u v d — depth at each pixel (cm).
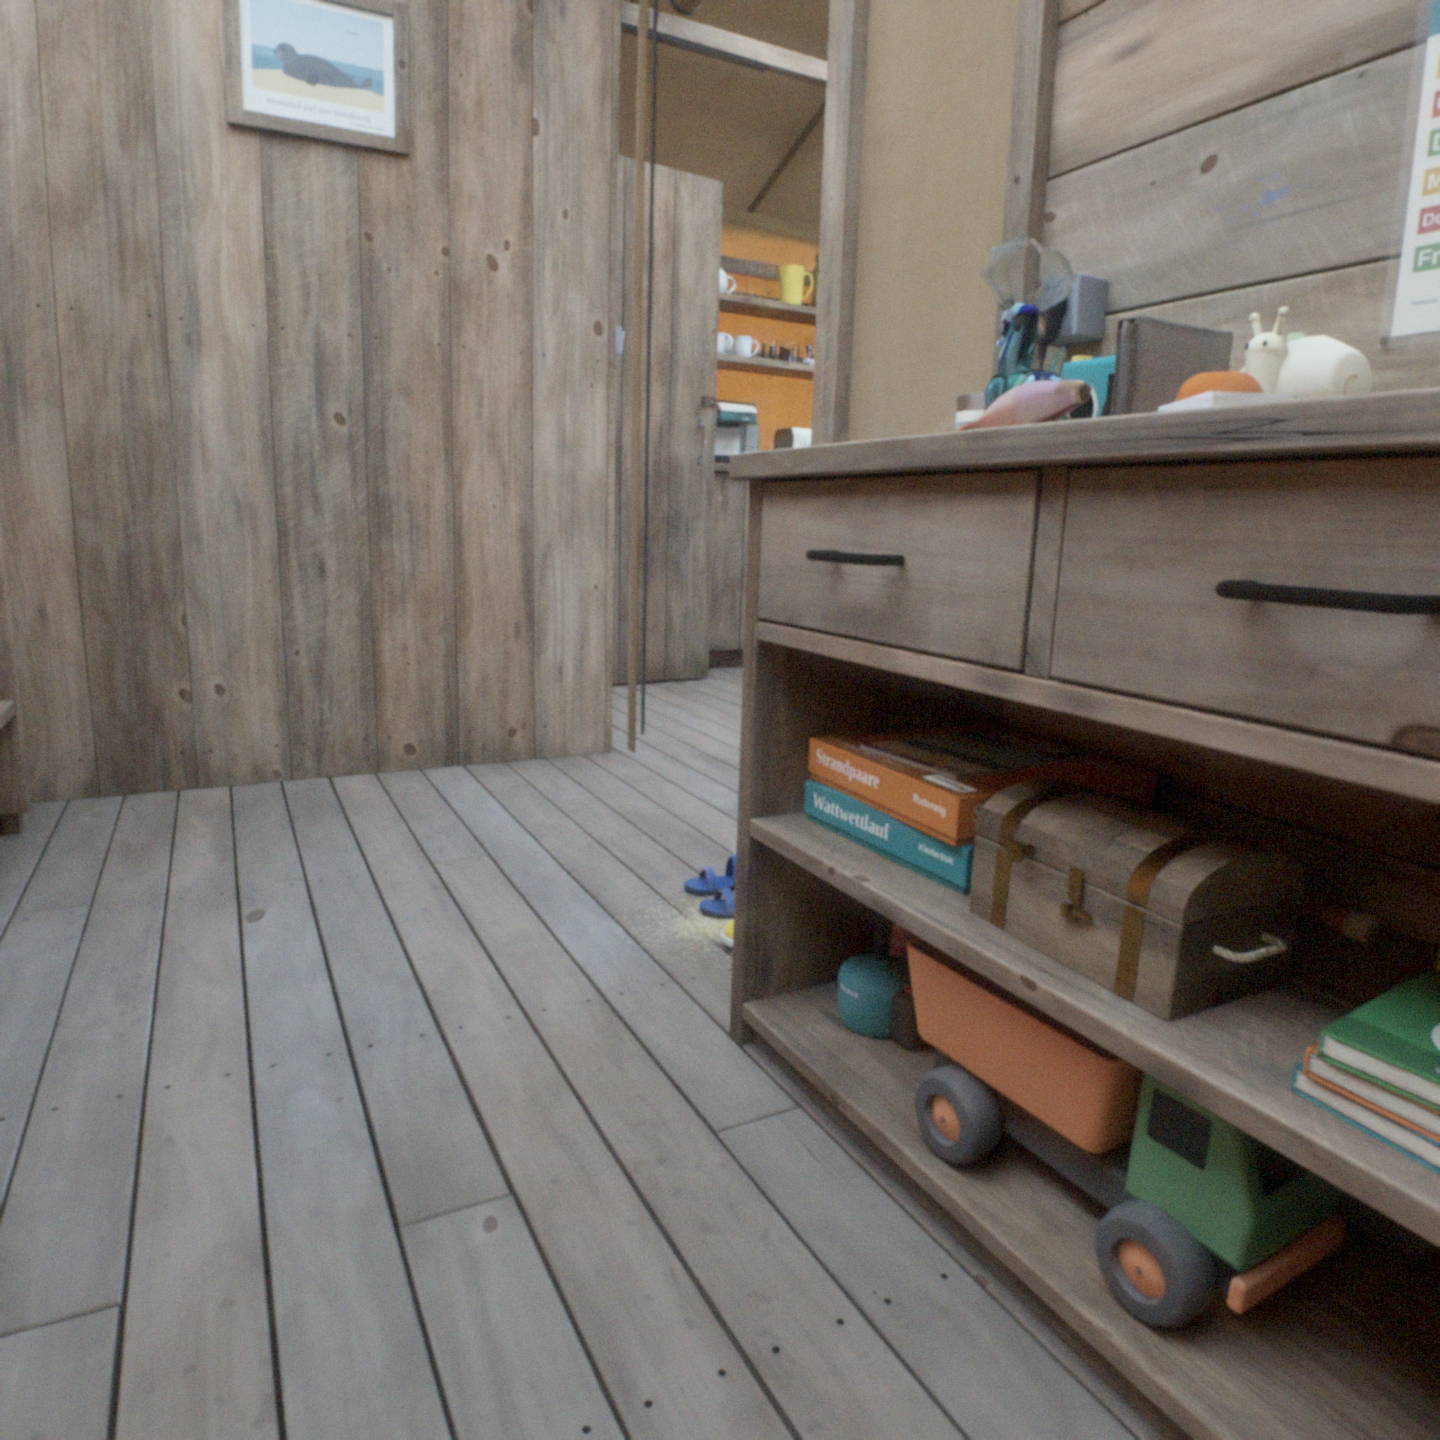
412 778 235.3
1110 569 64.6
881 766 99.5
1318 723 52.7
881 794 99.5
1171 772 105.3
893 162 149.6
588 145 232.8
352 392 219.0
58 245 187.6
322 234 209.6
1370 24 80.0
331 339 214.7
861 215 158.5
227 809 205.6
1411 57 77.4
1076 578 67.2
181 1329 73.5
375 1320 75.4
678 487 374.3
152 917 149.5
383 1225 86.0
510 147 224.5
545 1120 102.6
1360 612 50.2
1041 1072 78.2
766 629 106.3
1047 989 72.6
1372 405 47.1
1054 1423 68.2
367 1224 86.0
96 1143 95.1
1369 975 75.7
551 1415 67.8
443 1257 82.5
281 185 204.0
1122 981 71.0
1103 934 72.5
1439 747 47.2
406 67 209.0
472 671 245.1
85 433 196.2
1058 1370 72.8
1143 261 102.5
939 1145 88.3
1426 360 78.7
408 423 226.2
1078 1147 79.7
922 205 143.9
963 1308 78.8
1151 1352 67.5
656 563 375.3
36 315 188.2
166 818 197.9
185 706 215.3
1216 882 66.9
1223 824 100.0
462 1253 83.1
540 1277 80.7
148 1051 114.0
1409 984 62.4
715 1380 71.3
